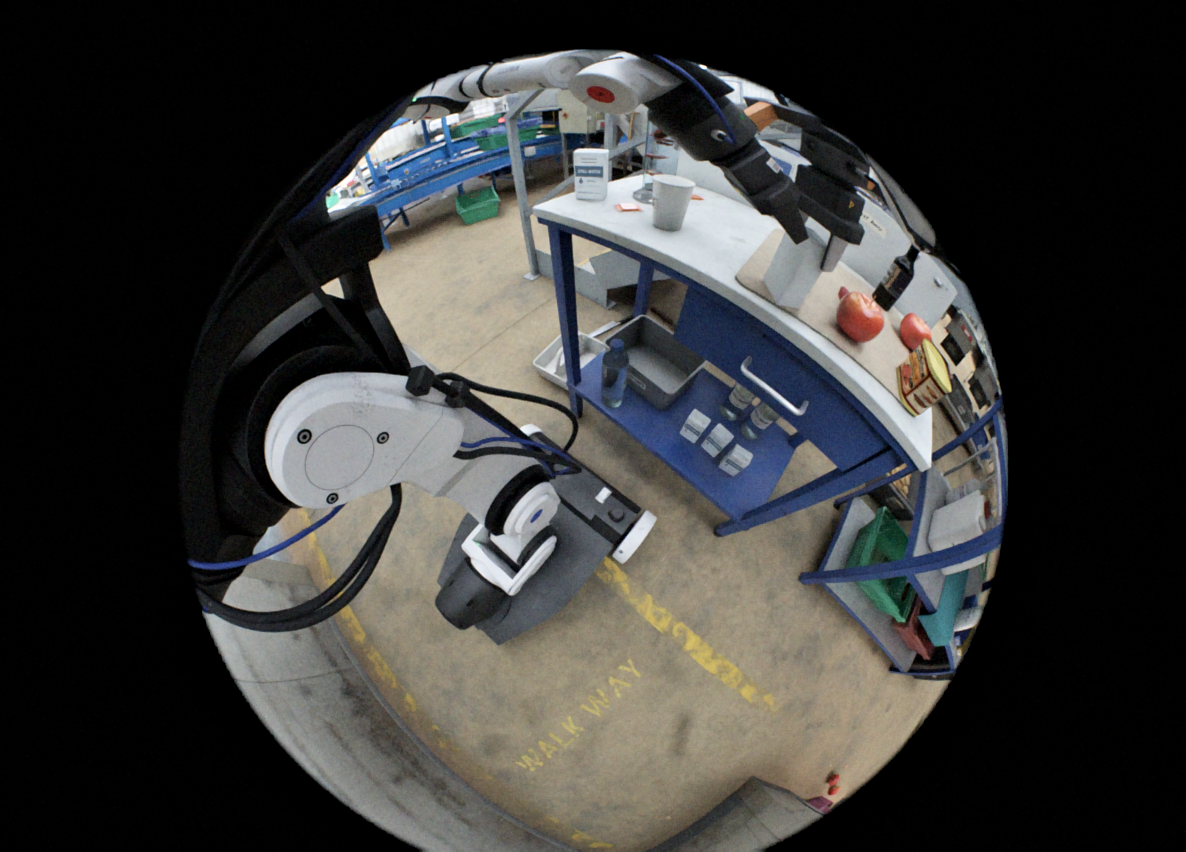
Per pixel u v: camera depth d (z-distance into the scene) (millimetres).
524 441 266
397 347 155
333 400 107
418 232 2103
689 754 744
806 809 328
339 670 711
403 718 774
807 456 1172
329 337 115
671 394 871
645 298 953
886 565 555
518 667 889
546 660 900
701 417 843
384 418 141
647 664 892
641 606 968
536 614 810
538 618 805
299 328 100
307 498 116
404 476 181
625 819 619
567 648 917
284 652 511
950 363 1621
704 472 895
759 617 934
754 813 439
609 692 856
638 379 931
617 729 801
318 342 106
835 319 323
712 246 382
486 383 1322
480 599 671
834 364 297
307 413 97
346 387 114
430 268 1769
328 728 428
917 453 251
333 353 113
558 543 888
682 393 1005
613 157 704
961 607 354
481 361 1375
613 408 982
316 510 1091
